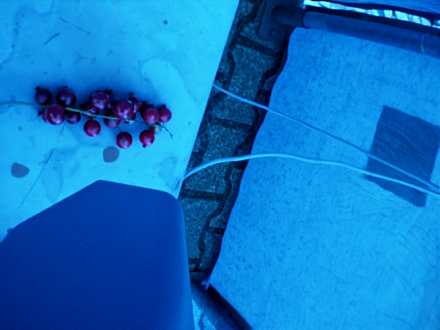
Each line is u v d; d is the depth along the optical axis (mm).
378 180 833
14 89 168
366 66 888
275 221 1109
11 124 174
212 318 1172
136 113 204
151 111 191
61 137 189
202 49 208
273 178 1103
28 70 169
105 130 199
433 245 717
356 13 920
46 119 167
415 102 787
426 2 685
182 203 1190
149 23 189
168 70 204
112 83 191
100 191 72
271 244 1095
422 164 754
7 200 186
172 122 217
